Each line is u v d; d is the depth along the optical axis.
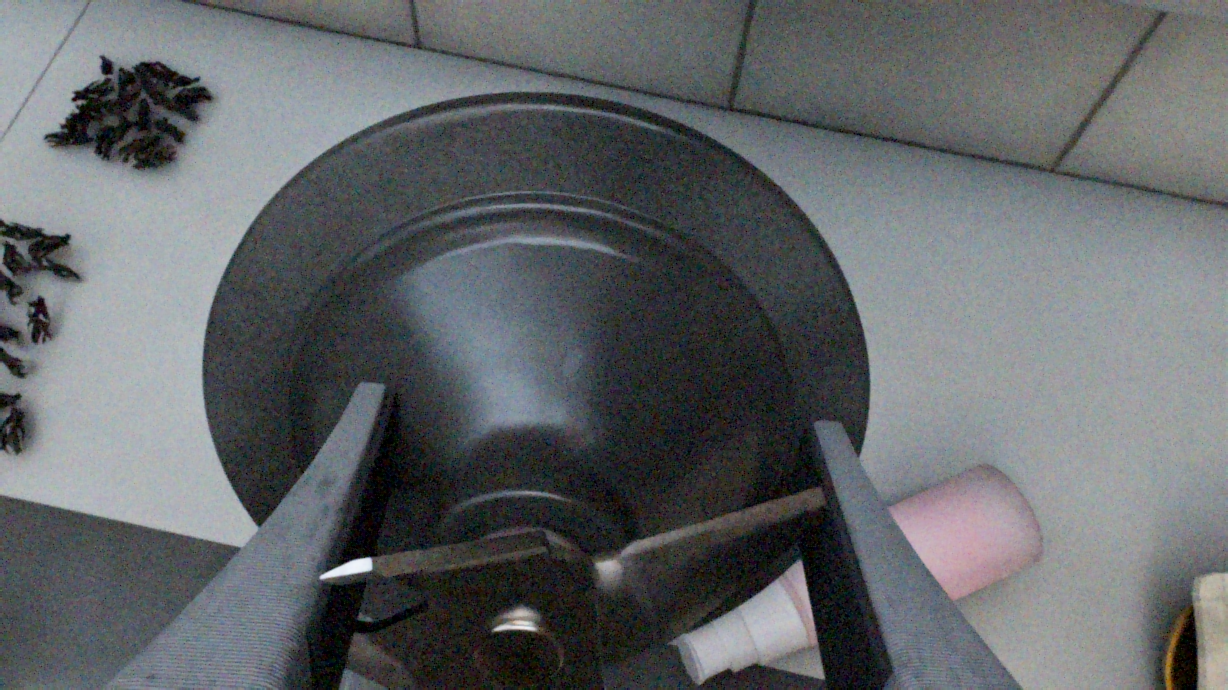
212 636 0.083
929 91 0.429
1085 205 0.450
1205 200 0.453
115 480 0.371
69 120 0.425
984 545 0.334
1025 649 0.358
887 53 0.415
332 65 0.467
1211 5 0.330
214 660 0.081
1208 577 0.327
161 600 0.352
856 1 0.395
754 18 0.414
